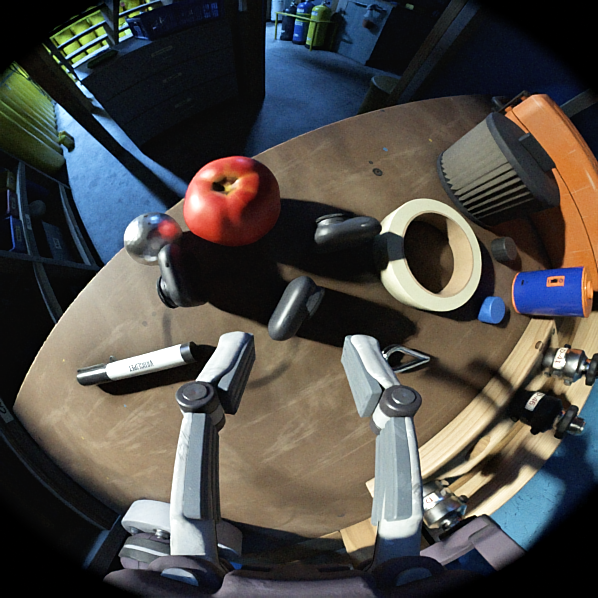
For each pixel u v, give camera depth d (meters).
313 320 0.161
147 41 0.277
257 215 0.111
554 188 0.090
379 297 0.166
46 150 0.674
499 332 0.178
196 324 0.154
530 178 0.085
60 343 0.141
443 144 0.180
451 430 0.158
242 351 0.075
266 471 0.154
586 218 0.096
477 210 0.161
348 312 0.164
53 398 0.135
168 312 0.153
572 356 0.104
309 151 0.165
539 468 0.095
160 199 0.999
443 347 0.171
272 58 1.083
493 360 0.177
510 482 0.115
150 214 0.118
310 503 0.156
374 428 0.053
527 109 0.077
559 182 0.109
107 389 0.145
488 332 0.177
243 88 1.014
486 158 0.110
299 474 0.157
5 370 0.330
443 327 0.171
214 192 0.104
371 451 0.163
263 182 0.108
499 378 0.166
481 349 0.175
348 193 0.166
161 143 1.000
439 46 0.184
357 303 0.164
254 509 0.151
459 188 0.163
